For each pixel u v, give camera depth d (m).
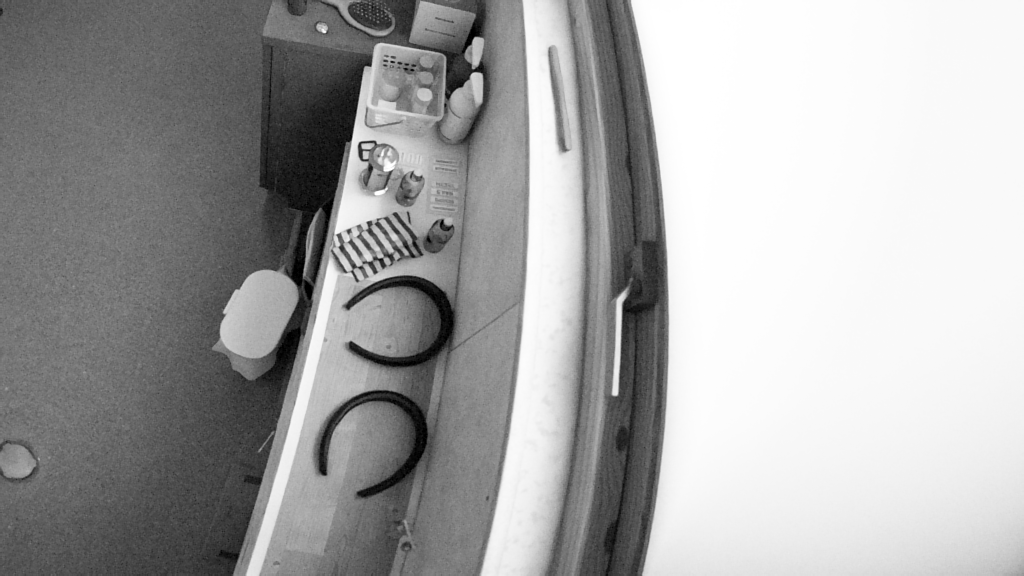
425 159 1.092
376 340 0.870
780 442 0.229
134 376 1.493
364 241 0.965
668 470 0.351
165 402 1.442
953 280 0.129
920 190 0.188
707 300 0.417
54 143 2.011
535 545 0.400
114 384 1.476
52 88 2.164
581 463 0.438
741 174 0.425
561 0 0.908
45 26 2.361
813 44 0.350
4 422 1.379
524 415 0.508
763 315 0.324
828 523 0.128
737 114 0.456
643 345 0.485
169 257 1.740
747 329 0.338
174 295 1.659
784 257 0.324
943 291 0.135
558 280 0.612
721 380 0.343
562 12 0.891
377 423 0.775
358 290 0.931
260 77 2.177
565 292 0.600
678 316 0.457
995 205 0.111
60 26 2.359
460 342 0.800
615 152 0.665
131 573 1.089
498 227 0.791
